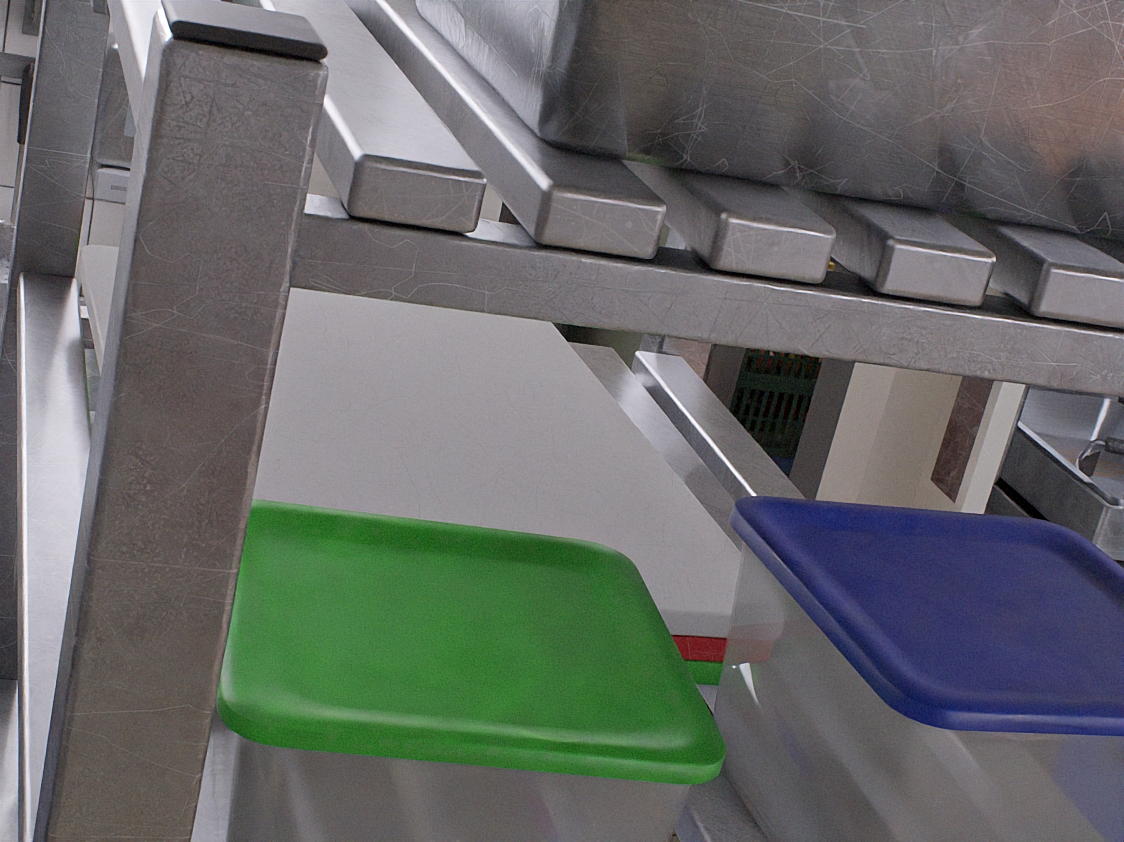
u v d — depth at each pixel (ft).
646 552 3.016
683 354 4.486
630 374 4.265
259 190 1.514
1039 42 1.917
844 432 11.179
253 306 1.551
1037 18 1.904
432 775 2.508
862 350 1.863
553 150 1.852
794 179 1.923
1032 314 1.904
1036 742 9.932
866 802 2.686
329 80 1.929
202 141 1.488
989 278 1.869
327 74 1.495
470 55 2.143
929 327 1.872
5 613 4.313
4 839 3.808
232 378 1.571
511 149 1.839
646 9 1.803
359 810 2.383
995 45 1.907
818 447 11.899
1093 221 2.028
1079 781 10.312
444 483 3.097
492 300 1.744
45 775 1.774
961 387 9.962
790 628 3.179
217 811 2.312
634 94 1.840
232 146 1.495
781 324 1.829
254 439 1.598
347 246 1.689
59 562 2.824
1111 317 1.920
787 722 2.860
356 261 1.697
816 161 1.918
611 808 2.520
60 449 3.204
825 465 11.367
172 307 1.534
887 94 1.903
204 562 1.631
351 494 2.972
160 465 1.586
